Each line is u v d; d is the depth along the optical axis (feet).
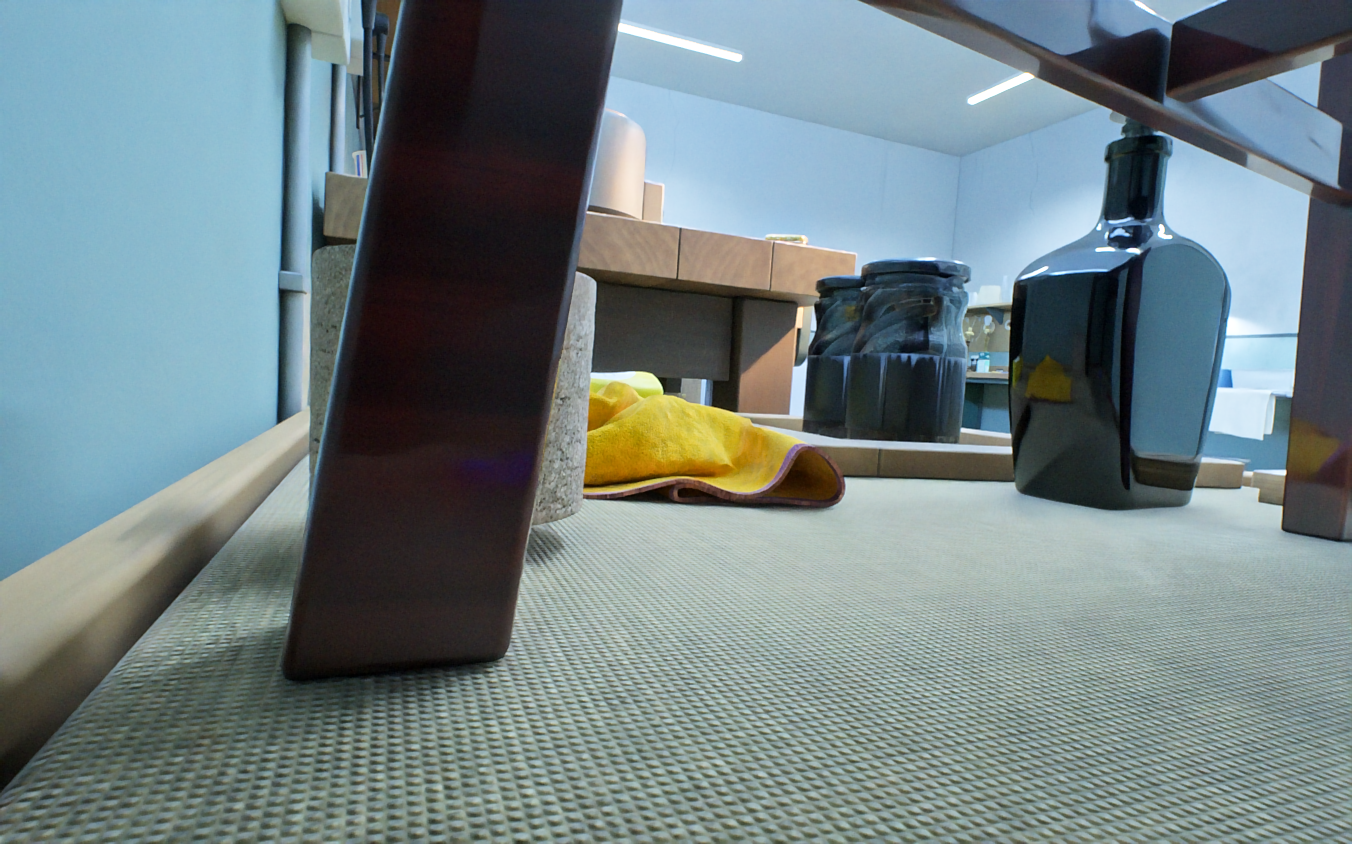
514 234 0.407
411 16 0.376
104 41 0.688
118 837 0.258
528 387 0.418
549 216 0.414
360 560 0.389
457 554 0.410
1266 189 14.338
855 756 0.350
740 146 19.347
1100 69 0.710
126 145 0.752
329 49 1.892
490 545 0.418
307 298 2.388
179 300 0.958
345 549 0.386
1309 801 0.336
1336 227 1.074
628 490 1.019
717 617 0.543
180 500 0.675
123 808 0.275
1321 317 1.091
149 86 0.815
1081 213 18.191
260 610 0.495
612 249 2.814
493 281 0.405
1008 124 19.324
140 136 0.792
